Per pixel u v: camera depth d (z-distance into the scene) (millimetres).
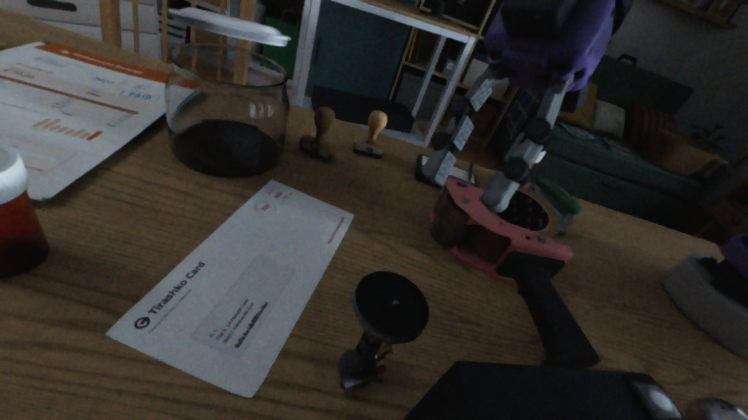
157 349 217
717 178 2231
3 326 203
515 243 334
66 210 278
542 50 191
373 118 471
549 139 194
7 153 200
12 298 216
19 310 212
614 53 2597
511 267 346
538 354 310
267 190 374
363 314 187
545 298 313
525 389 159
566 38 183
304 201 378
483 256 392
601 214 603
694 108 2782
